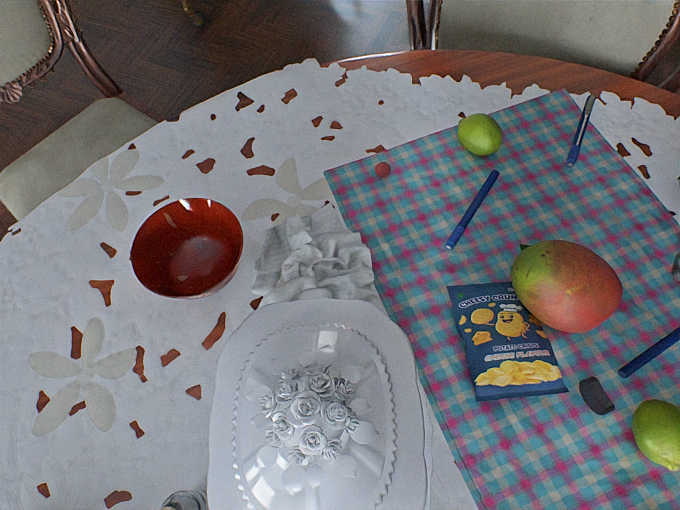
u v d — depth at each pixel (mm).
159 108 1811
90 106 1158
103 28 2024
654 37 749
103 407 563
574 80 762
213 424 410
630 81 757
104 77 1193
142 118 1146
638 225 641
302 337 413
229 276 556
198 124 747
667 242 628
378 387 393
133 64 1921
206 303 616
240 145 728
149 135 737
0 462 540
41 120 1806
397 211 665
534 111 735
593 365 562
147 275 573
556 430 532
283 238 651
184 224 621
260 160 714
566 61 834
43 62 1091
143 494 520
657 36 747
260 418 366
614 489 504
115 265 645
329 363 382
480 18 867
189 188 697
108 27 2026
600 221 646
